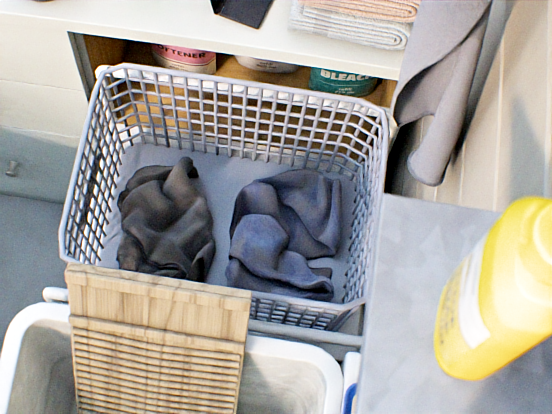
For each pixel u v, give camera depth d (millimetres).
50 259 1970
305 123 1603
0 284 1945
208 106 1604
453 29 770
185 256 1330
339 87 1573
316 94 1209
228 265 1307
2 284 1945
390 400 546
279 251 1319
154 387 1116
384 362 554
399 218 587
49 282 1953
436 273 575
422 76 990
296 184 1374
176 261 1312
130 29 1207
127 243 1306
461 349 500
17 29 1254
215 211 1386
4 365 1055
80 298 1026
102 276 994
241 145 1376
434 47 805
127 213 1350
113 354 1079
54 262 1968
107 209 1365
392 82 1455
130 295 1013
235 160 1416
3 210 2003
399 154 1583
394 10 1132
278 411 1341
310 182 1374
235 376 1085
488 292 439
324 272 1355
